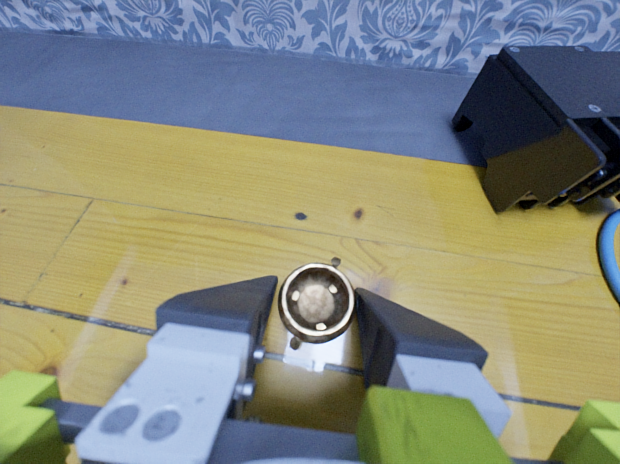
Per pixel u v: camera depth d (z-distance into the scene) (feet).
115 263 0.446
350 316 0.355
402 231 0.485
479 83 0.513
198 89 0.683
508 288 0.436
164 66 0.732
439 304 0.422
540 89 0.397
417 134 0.615
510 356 0.386
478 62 0.693
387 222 0.494
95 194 0.514
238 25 0.710
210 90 0.682
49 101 0.655
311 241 0.472
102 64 0.735
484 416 0.175
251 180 0.536
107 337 0.390
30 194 0.512
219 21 0.708
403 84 0.708
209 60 0.749
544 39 0.619
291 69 0.732
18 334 0.388
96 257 0.451
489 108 0.494
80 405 0.190
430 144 0.600
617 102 0.381
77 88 0.682
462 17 0.610
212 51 0.772
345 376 0.371
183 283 0.432
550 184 0.389
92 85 0.688
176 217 0.492
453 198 0.523
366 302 0.332
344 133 0.612
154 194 0.516
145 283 0.430
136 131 0.600
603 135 0.361
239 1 0.658
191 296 0.244
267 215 0.497
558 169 0.375
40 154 0.563
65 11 0.743
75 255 0.452
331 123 0.628
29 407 0.172
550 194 0.391
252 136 0.597
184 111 0.641
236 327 0.211
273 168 0.553
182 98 0.665
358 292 0.385
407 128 0.624
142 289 0.426
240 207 0.505
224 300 0.247
